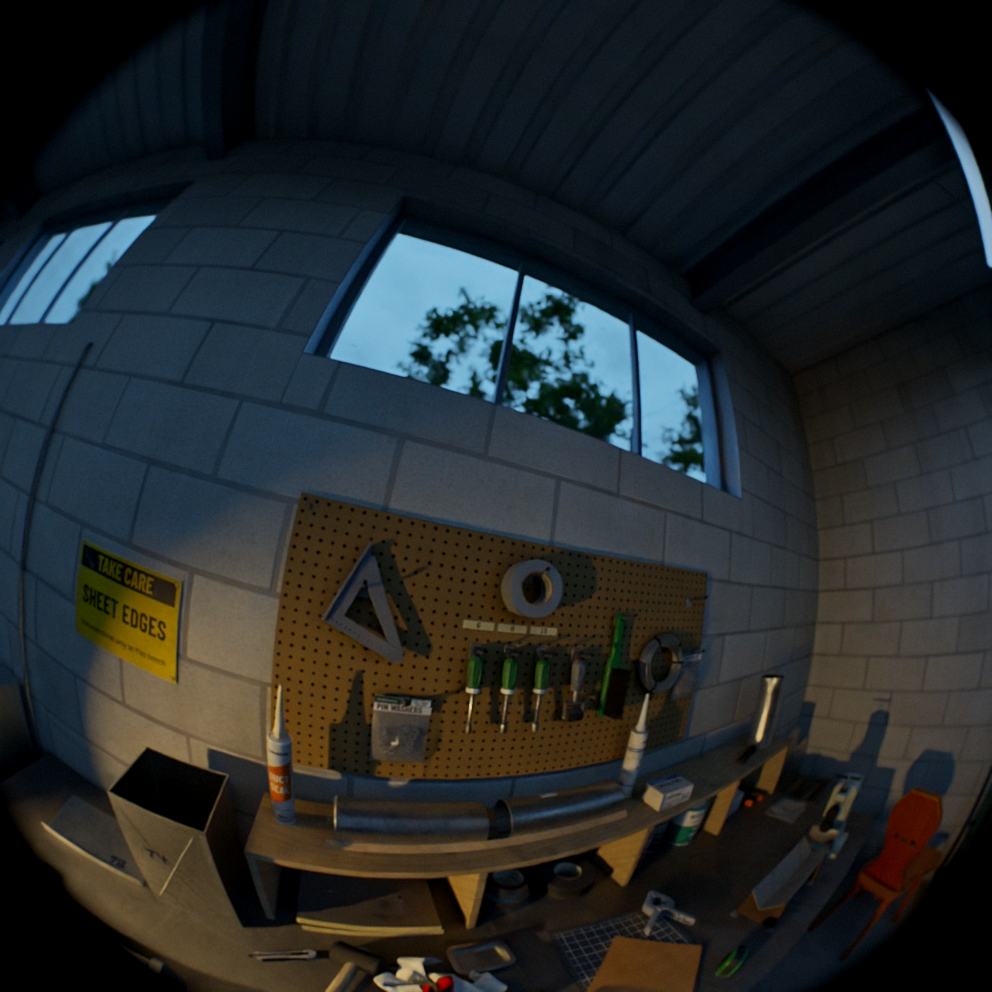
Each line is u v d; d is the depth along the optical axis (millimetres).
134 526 453
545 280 1254
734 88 361
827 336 1390
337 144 817
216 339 587
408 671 629
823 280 1049
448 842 430
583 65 484
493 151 948
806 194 658
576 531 860
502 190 1067
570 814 528
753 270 1046
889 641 918
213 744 429
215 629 502
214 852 191
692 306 1394
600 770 756
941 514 754
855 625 1165
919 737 475
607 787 608
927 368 805
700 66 329
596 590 830
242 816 392
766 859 396
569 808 538
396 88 607
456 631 684
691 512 1049
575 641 782
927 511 850
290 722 509
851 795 352
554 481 862
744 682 1054
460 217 978
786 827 509
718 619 1028
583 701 725
